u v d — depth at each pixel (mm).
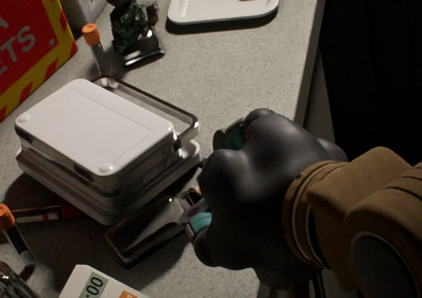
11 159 883
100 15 1050
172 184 801
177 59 944
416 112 2094
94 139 776
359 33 1833
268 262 486
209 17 969
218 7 998
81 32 1031
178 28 988
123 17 910
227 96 877
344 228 385
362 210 367
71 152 766
